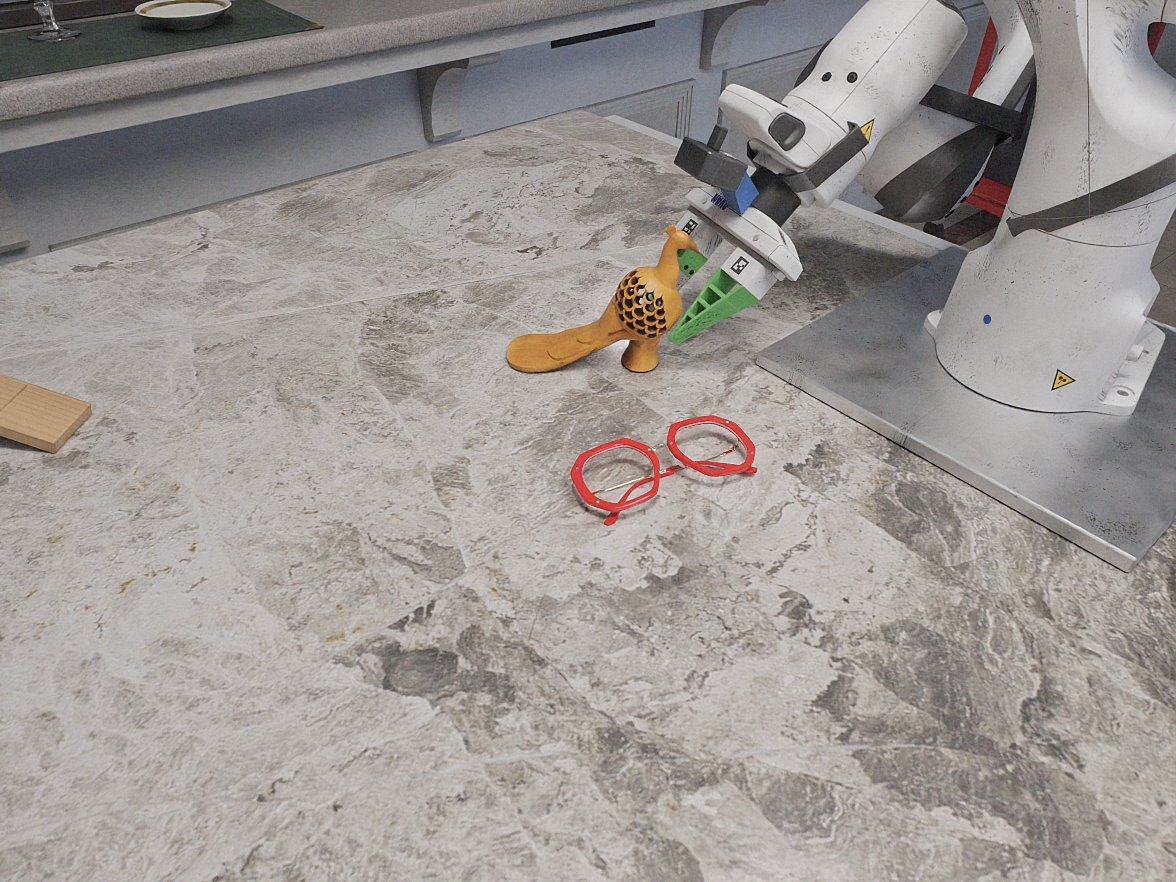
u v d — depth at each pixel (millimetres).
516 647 504
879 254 913
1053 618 523
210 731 459
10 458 639
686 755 449
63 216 1288
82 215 1304
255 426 671
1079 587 543
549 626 516
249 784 436
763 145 661
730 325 796
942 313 740
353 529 581
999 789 435
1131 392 676
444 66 1459
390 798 430
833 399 688
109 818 421
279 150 1452
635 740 456
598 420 679
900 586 543
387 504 601
